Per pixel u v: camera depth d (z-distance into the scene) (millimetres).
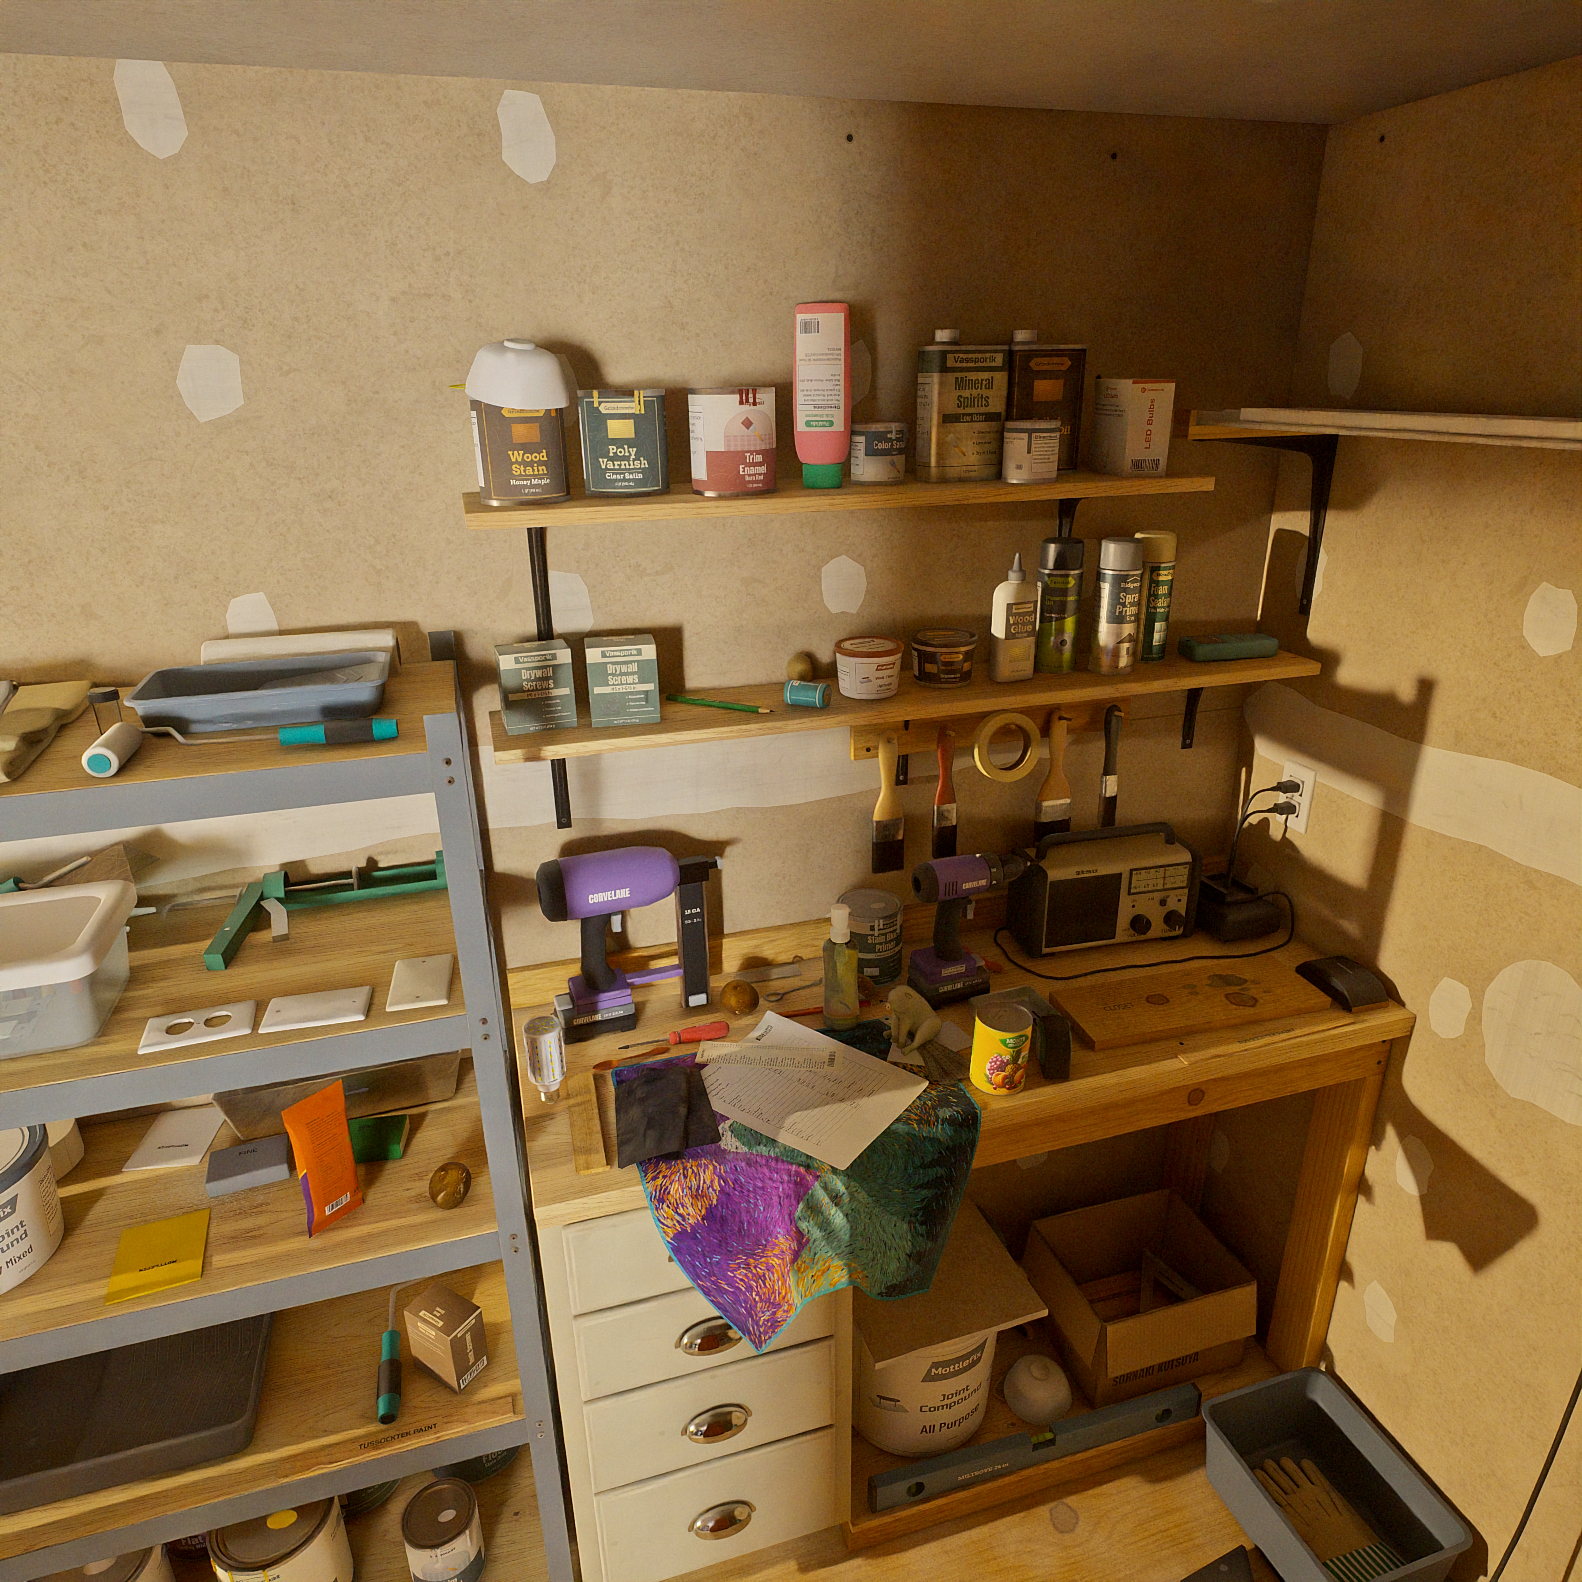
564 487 1294
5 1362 1215
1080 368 1475
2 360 1221
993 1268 1753
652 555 1511
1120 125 1495
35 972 1114
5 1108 1116
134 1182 1440
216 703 1173
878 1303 1691
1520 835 1419
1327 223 1604
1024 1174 2153
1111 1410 1834
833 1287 1161
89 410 1261
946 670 1571
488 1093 1274
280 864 1509
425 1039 1228
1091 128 1484
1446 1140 1595
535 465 1254
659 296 1398
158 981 1309
